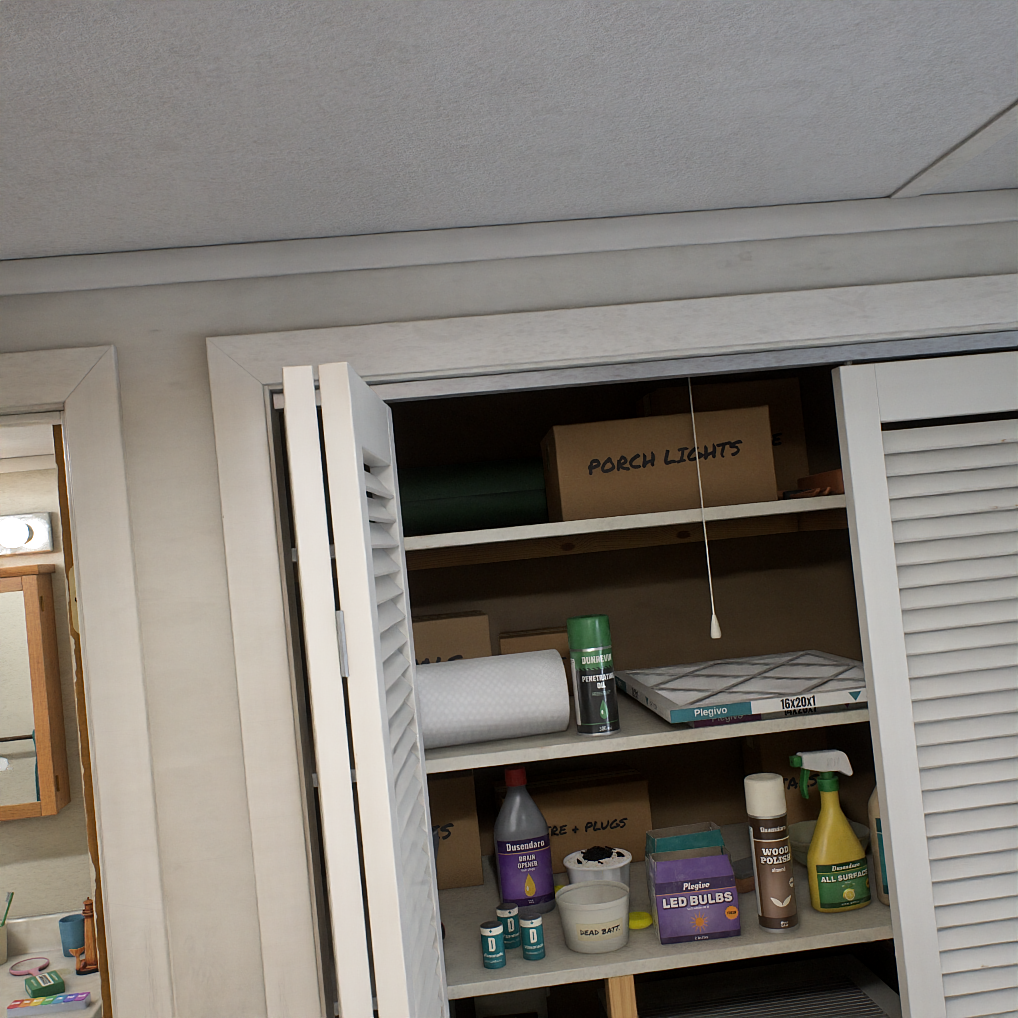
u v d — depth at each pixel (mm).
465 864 1980
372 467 1297
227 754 1260
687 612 2232
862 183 1288
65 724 3070
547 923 1751
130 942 1228
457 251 1299
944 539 1393
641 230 1321
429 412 2200
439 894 1953
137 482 1263
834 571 2265
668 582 2231
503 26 809
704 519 1517
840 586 2264
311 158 1035
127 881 1230
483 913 1829
